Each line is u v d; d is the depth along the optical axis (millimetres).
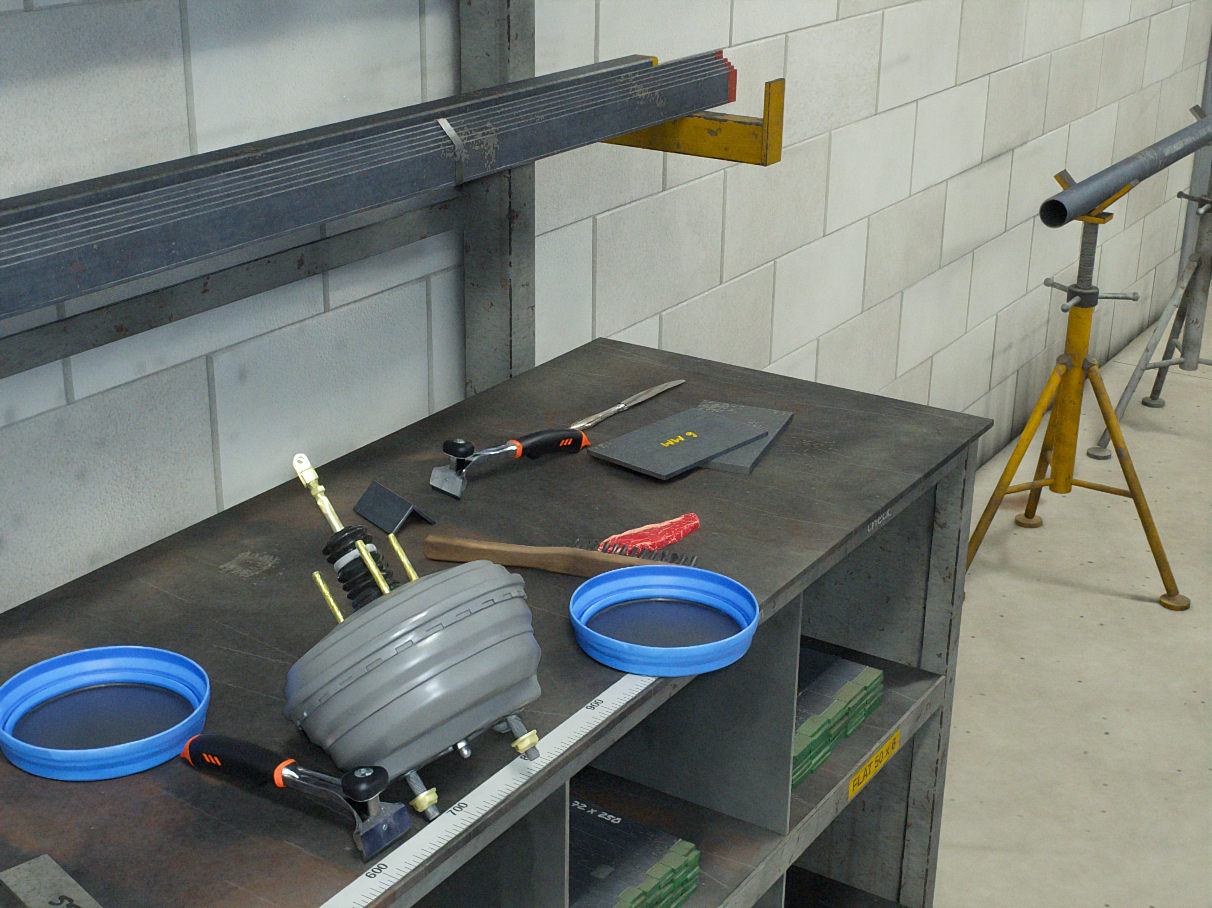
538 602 1739
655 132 2156
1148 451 4580
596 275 2690
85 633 1664
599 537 1887
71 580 1904
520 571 1805
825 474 2063
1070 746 3193
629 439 2116
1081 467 4468
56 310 1809
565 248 2603
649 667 1592
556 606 1731
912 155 3656
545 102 1886
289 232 1562
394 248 2215
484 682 1336
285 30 2006
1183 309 4642
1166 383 5090
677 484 2028
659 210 2811
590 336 2713
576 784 2093
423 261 2315
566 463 2084
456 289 2392
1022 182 4270
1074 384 3692
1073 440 3741
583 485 2021
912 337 3866
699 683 2000
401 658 1315
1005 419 4547
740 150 2100
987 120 3980
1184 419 4810
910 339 3859
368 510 1923
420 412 2381
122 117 1829
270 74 2000
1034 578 3853
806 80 3159
